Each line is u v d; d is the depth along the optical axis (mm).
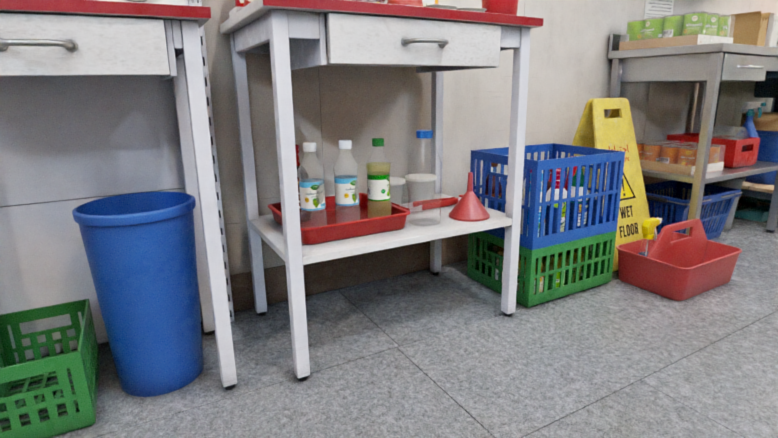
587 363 1138
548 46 1818
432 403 1001
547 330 1299
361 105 1490
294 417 962
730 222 2184
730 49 1614
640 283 1557
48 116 1056
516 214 1300
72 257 1139
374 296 1532
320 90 1415
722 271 1539
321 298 1521
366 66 1470
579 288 1525
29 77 1024
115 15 792
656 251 1521
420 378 1090
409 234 1169
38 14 739
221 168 1323
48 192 1087
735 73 1683
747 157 1982
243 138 1267
